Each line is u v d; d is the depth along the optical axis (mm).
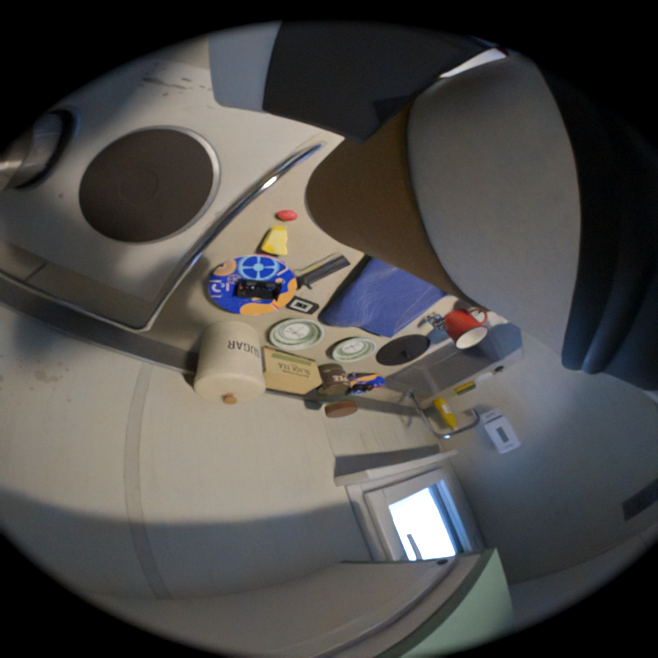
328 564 260
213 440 357
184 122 112
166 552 141
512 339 738
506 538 542
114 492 170
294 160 162
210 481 292
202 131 132
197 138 136
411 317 495
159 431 296
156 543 145
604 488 384
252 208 250
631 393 503
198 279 318
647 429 362
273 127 151
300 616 72
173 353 407
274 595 130
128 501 173
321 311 435
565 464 599
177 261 273
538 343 937
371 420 772
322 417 614
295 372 480
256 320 418
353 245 61
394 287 410
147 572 88
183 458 292
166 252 255
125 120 71
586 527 306
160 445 280
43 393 174
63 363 227
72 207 139
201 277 317
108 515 134
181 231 234
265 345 479
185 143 134
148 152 125
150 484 220
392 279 392
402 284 407
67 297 249
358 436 657
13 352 149
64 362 229
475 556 161
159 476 240
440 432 1085
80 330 270
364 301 410
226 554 192
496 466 815
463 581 104
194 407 378
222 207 229
